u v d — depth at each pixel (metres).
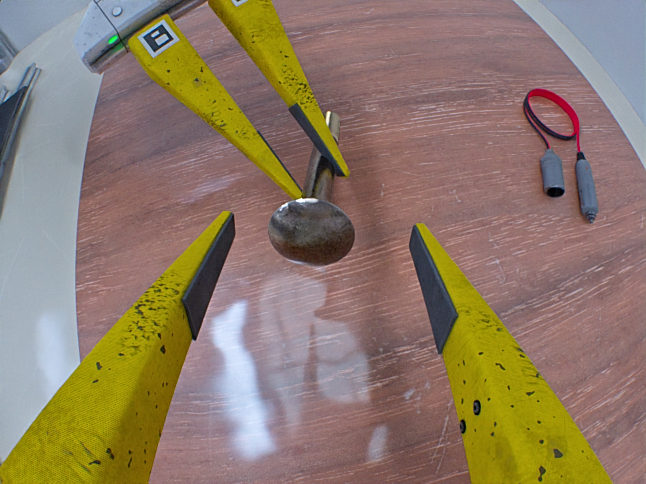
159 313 0.075
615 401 0.228
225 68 0.385
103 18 0.118
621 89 0.353
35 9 0.470
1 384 0.268
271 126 0.345
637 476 0.193
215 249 0.106
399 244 0.294
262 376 0.266
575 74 0.362
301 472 0.238
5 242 0.332
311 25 0.404
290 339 0.274
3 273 0.317
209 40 0.412
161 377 0.068
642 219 0.285
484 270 0.282
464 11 0.410
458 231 0.295
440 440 0.239
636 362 0.237
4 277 0.315
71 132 0.381
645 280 0.263
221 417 0.256
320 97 0.354
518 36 0.389
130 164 0.346
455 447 0.236
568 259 0.279
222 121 0.165
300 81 0.177
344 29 0.397
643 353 0.238
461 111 0.339
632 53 0.294
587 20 0.351
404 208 0.305
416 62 0.368
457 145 0.325
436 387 0.254
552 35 0.396
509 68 0.363
